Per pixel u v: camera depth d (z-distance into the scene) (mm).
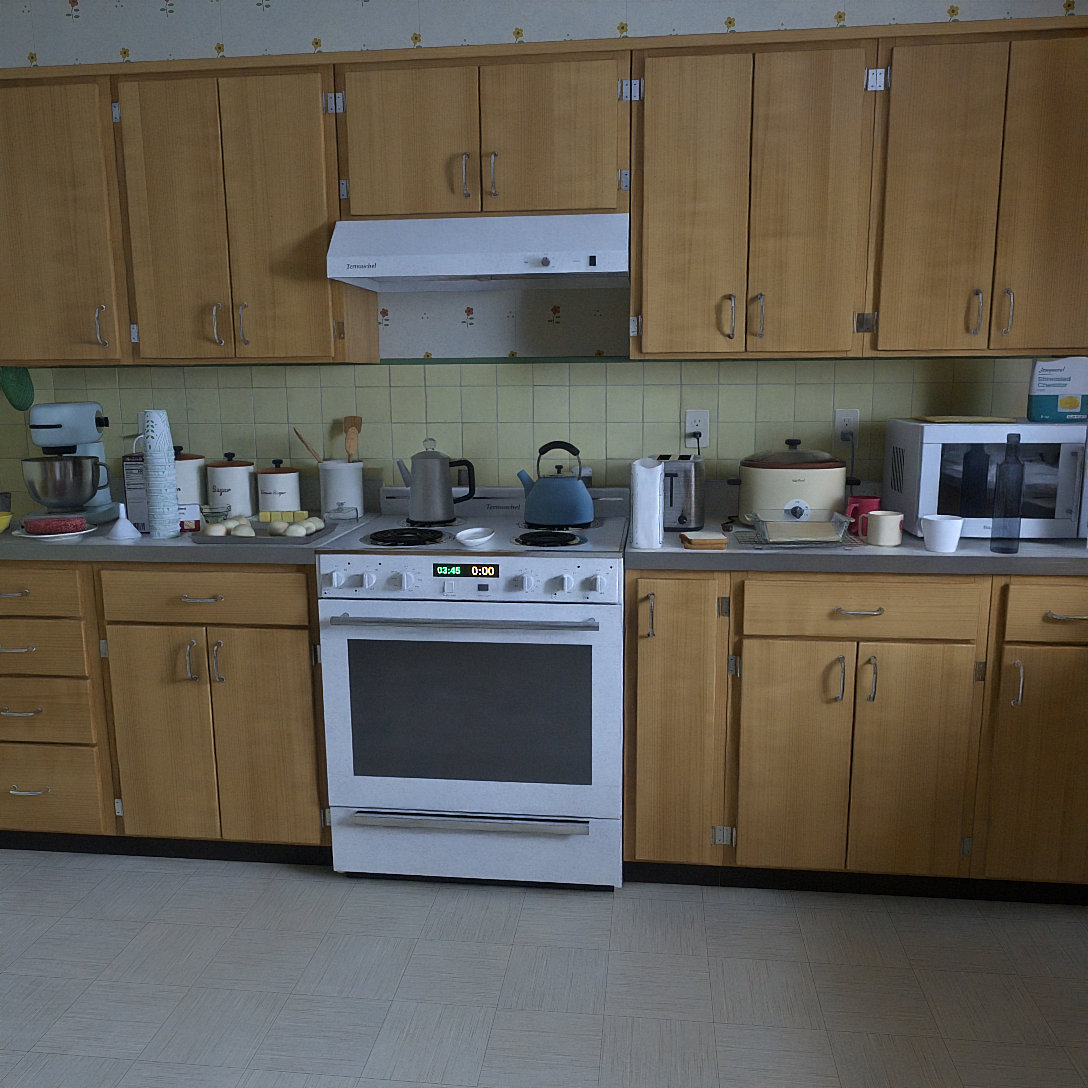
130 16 2451
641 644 2296
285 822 2493
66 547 2408
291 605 2382
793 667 2264
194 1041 1923
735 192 2352
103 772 2551
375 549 2304
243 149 2471
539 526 2596
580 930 2296
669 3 2299
